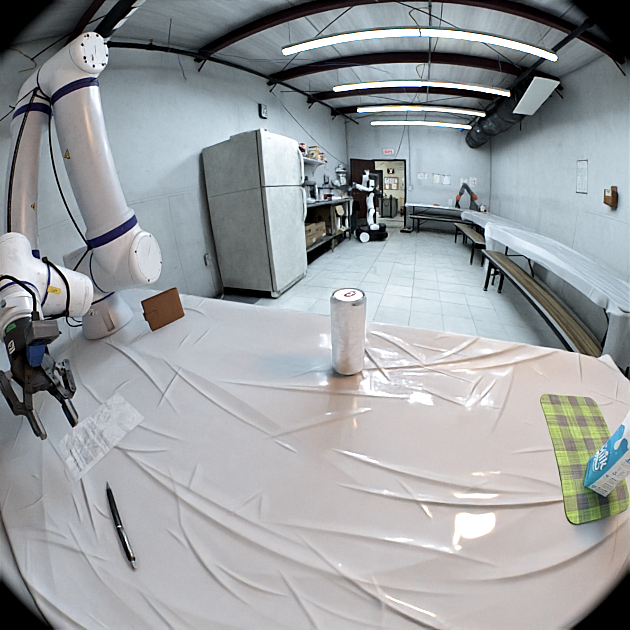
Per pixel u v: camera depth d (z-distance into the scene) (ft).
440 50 5.157
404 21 3.663
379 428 1.055
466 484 0.716
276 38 5.067
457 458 0.836
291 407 1.216
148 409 1.182
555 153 5.995
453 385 1.228
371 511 0.706
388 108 11.046
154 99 4.481
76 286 1.138
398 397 1.213
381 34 3.384
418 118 16.798
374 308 7.391
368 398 1.232
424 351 1.509
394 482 0.802
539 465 0.659
